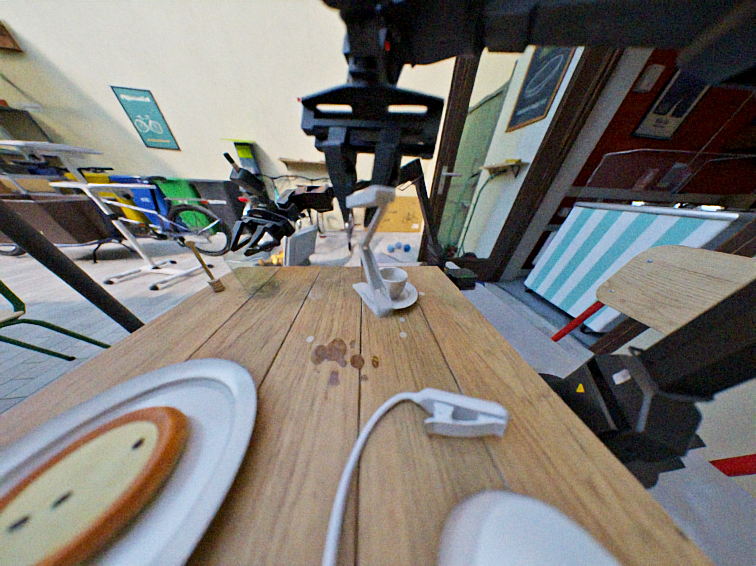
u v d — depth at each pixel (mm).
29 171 2154
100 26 2037
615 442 160
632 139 1352
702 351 129
